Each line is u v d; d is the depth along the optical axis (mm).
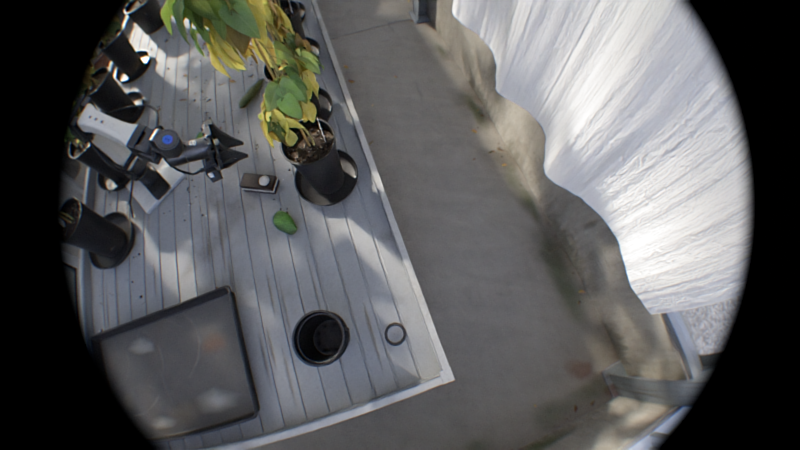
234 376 808
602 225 1337
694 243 737
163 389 786
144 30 1413
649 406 1114
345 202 1019
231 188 1049
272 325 868
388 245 957
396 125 2065
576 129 1026
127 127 687
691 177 738
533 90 1282
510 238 1738
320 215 1002
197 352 832
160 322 865
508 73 1317
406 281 912
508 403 1408
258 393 795
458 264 1685
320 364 682
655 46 643
